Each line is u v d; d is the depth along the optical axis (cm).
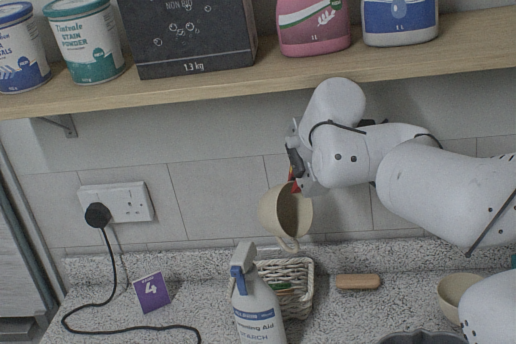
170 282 137.3
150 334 124.2
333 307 121.8
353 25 102.3
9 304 142.0
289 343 115.6
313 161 80.8
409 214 61.9
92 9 93.2
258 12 104.0
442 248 122.5
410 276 125.6
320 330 117.1
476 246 54.1
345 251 126.2
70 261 138.4
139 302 127.7
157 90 92.3
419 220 60.2
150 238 134.0
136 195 124.9
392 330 114.0
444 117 109.5
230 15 89.9
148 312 129.7
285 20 90.7
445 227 55.5
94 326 129.2
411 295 120.9
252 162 120.0
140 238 134.4
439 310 116.2
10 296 140.5
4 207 128.2
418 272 126.2
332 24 90.3
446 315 110.7
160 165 123.4
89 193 125.9
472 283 114.4
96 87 98.1
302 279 127.4
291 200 110.8
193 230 131.1
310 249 127.2
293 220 110.4
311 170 92.8
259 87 89.4
